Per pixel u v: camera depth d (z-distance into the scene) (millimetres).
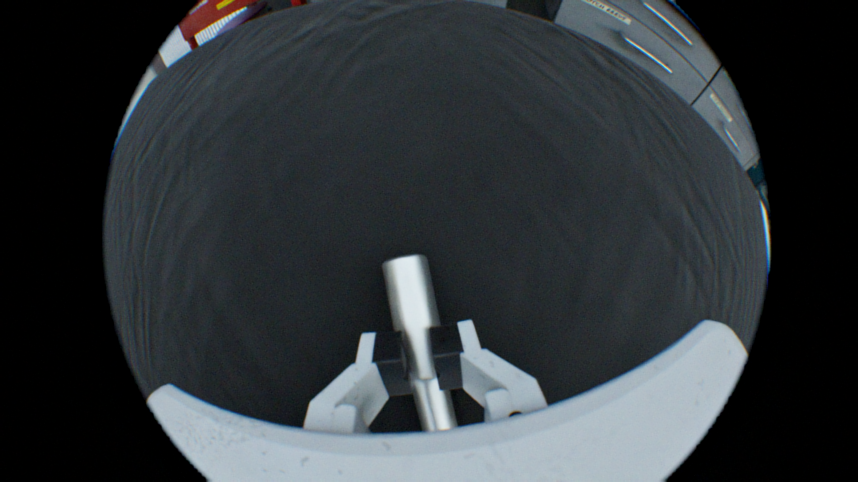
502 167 134
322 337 107
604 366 108
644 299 118
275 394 97
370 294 114
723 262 129
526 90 153
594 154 142
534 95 152
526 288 118
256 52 163
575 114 150
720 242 134
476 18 179
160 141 136
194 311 103
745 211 156
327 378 102
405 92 146
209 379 93
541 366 108
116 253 99
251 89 147
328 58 156
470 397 103
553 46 174
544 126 144
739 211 152
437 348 79
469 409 102
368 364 74
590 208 131
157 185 123
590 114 152
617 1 252
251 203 123
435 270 118
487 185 131
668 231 131
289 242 118
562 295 118
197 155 131
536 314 115
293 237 119
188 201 121
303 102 142
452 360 77
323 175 128
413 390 92
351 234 121
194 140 134
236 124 138
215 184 125
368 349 80
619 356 109
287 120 138
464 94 148
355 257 118
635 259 125
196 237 115
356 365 73
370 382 72
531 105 149
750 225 152
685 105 186
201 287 107
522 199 130
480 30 172
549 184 133
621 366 108
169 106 150
